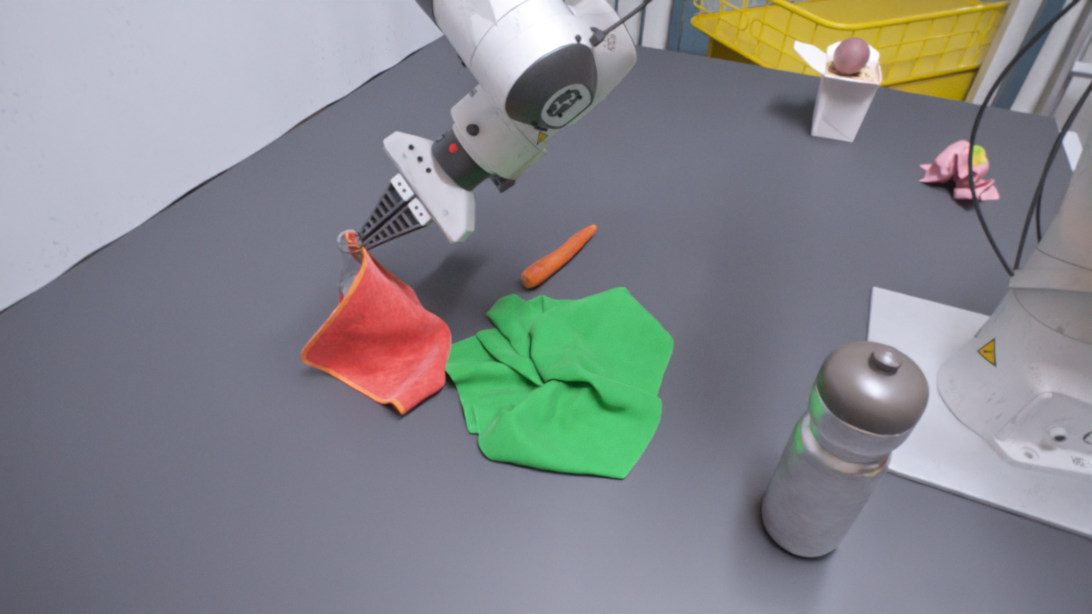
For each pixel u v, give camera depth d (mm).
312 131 1163
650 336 778
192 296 826
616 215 979
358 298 657
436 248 910
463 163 633
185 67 941
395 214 691
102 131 853
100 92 838
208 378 724
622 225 960
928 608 547
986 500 617
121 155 887
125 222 919
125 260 878
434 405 701
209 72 978
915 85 1964
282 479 629
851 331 799
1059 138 600
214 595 544
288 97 1148
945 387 709
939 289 863
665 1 1999
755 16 2317
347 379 723
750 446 668
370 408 696
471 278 862
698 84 1346
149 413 686
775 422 692
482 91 612
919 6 2441
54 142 803
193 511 602
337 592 548
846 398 448
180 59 931
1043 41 1644
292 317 800
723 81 1360
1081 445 638
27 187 790
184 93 954
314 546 579
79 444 655
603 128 1191
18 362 736
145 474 630
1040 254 595
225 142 1043
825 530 536
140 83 889
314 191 1015
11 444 653
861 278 877
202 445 657
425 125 1187
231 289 837
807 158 1121
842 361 461
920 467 642
